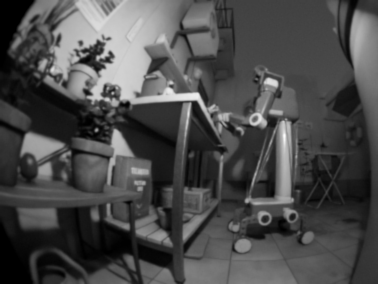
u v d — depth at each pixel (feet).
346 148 10.663
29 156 0.298
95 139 0.949
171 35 3.968
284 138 3.823
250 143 11.222
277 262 2.192
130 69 2.542
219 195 5.756
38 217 0.501
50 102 0.821
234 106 11.949
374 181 0.967
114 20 1.569
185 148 1.909
